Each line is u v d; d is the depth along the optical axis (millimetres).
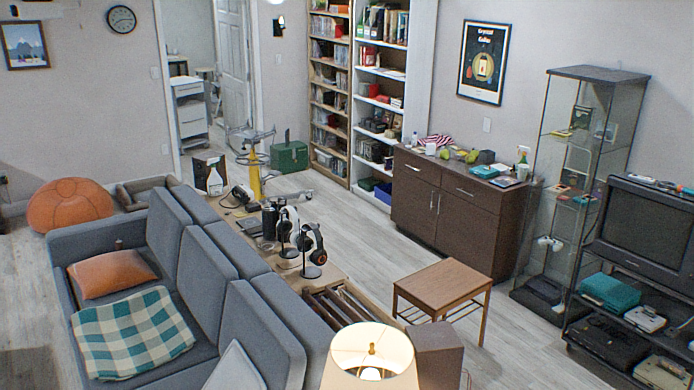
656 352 3080
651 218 2592
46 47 4520
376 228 4708
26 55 4465
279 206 2902
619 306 2870
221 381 2169
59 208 4425
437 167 4007
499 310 3604
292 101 6076
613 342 3016
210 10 8440
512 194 3579
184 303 2934
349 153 5339
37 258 4164
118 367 2416
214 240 2859
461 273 3117
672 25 2850
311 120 5874
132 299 2796
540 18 3506
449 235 4057
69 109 4805
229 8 5834
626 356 2909
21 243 4383
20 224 4698
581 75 2947
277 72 5843
